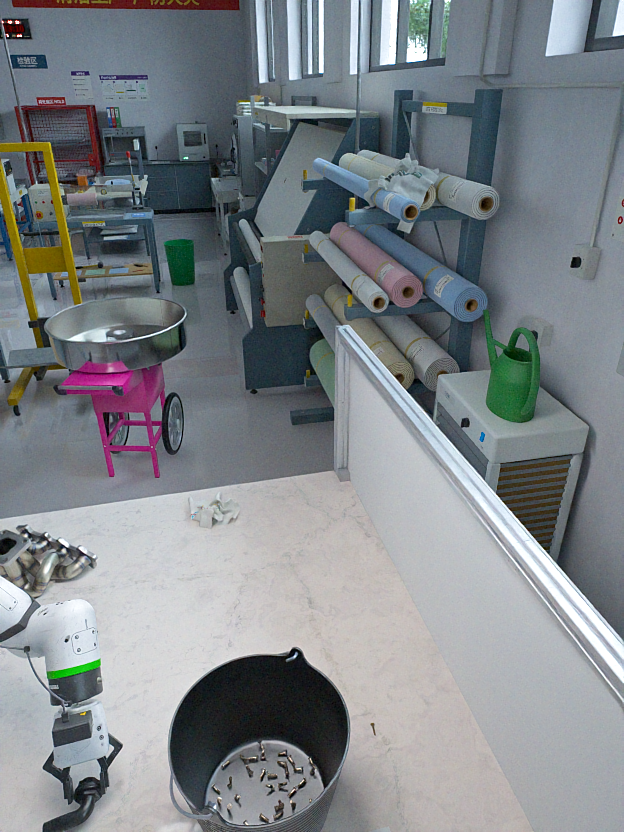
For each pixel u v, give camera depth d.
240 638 1.549
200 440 3.805
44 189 5.921
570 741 0.982
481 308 2.404
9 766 1.260
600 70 1.831
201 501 2.045
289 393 4.383
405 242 3.045
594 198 1.919
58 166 10.653
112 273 6.483
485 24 2.317
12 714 1.365
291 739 1.294
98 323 3.454
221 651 1.514
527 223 2.313
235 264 5.744
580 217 1.997
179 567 1.782
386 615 1.613
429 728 1.327
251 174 6.951
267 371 4.336
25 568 1.675
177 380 4.596
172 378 4.629
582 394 2.087
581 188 1.977
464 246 2.575
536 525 2.158
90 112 9.718
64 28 9.743
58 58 9.915
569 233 2.064
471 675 1.336
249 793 1.203
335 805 1.186
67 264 4.215
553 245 2.162
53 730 1.097
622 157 1.779
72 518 1.991
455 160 2.862
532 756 1.112
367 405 1.850
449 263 3.051
